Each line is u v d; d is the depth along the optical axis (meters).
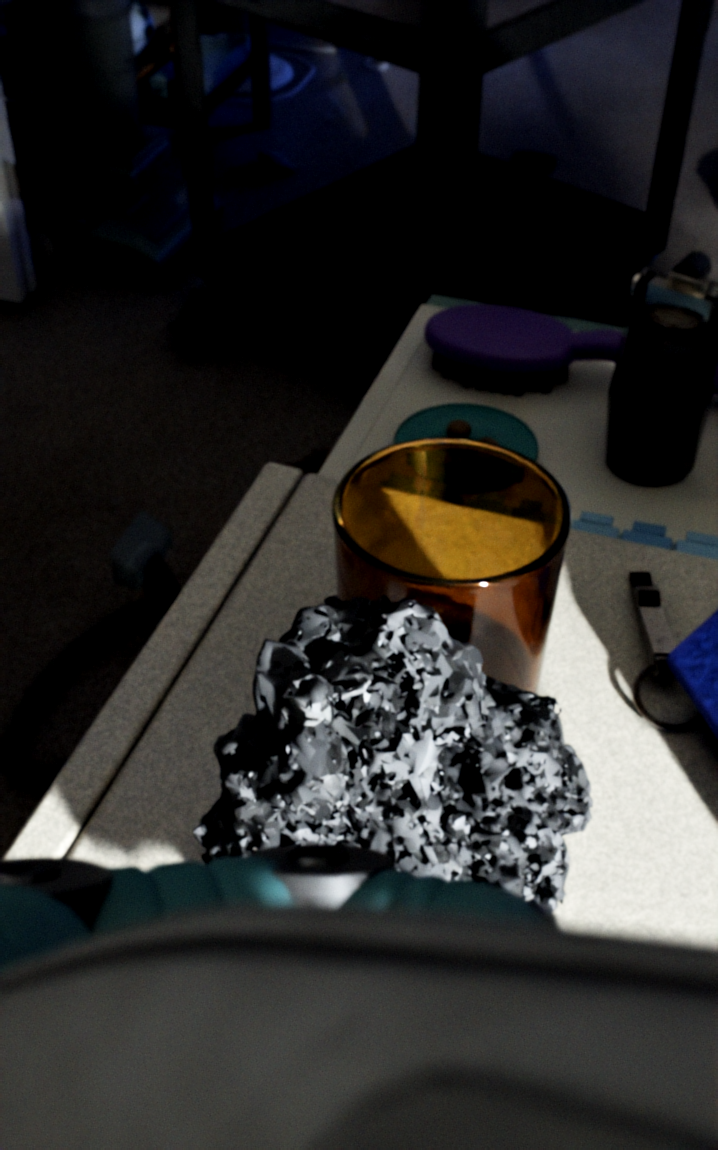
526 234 2.391
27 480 2.146
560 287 2.235
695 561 0.589
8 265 2.487
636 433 0.771
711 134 3.202
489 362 0.850
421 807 0.326
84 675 1.816
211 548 0.593
